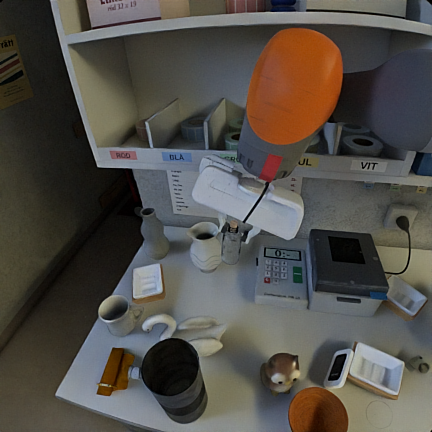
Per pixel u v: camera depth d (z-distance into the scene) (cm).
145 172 91.9
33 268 180.3
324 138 61.5
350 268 64.8
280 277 75.3
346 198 81.5
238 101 70.0
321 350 62.3
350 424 48.4
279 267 78.3
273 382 49.7
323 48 29.1
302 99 31.7
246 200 44.9
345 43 56.1
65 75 191.2
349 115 40.1
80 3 48.0
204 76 67.8
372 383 50.5
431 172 48.5
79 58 51.1
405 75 27.7
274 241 94.6
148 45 65.5
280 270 77.3
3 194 152.4
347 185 78.7
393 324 65.6
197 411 49.0
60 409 126.3
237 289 78.8
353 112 39.1
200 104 72.7
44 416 122.5
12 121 152.5
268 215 44.6
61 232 206.6
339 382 51.5
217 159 44.3
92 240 238.6
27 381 137.7
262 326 68.8
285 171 39.8
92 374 60.2
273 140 35.7
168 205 99.0
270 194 42.6
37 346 156.3
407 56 28.0
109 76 62.1
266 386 53.0
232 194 45.1
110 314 70.9
